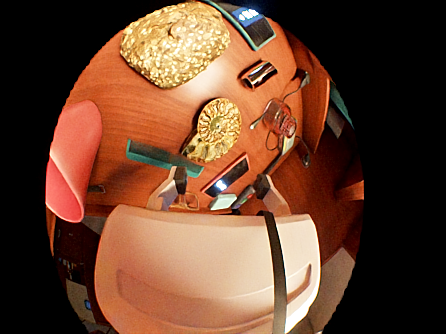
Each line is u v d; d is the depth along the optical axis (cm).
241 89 9.3
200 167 20.1
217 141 14.4
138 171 14.3
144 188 17.9
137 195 18.3
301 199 25.2
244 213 49.6
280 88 8.1
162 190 7.0
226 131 13.4
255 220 5.1
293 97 8.8
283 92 8.6
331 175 11.0
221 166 22.2
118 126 7.2
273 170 34.7
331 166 10.5
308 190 22.2
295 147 26.0
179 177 7.9
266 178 8.3
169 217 5.1
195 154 15.0
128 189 15.8
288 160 29.8
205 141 13.7
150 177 16.6
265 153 23.6
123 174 12.9
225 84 8.5
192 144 13.4
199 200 30.9
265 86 8.5
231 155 20.3
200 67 5.1
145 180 16.5
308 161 19.8
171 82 5.6
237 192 37.3
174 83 5.9
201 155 15.6
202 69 5.6
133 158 11.8
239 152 20.3
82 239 49.9
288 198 30.5
